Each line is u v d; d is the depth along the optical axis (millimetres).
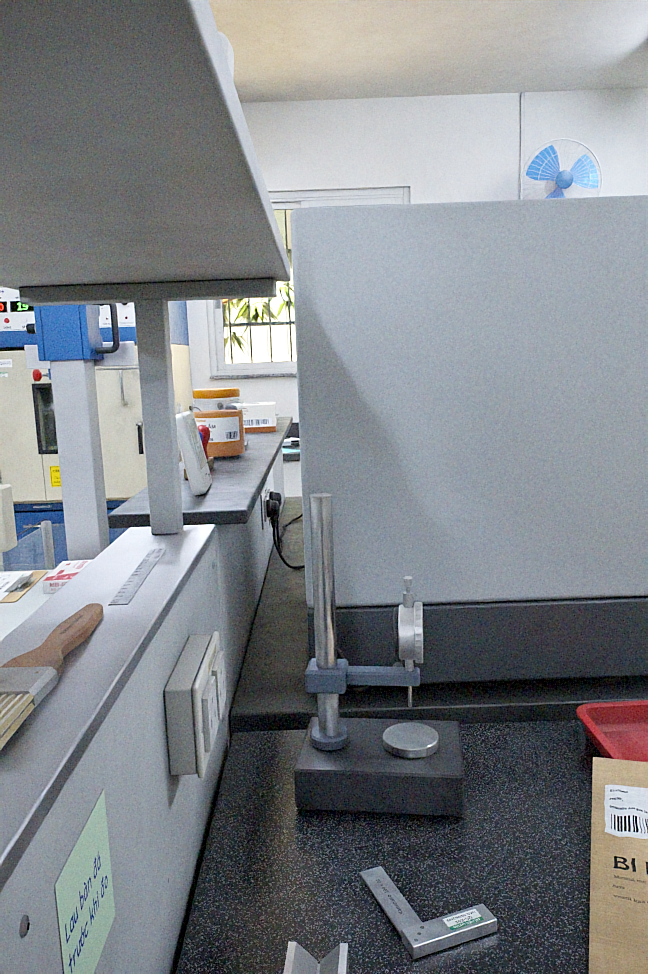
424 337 879
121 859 440
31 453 3537
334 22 3120
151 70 221
